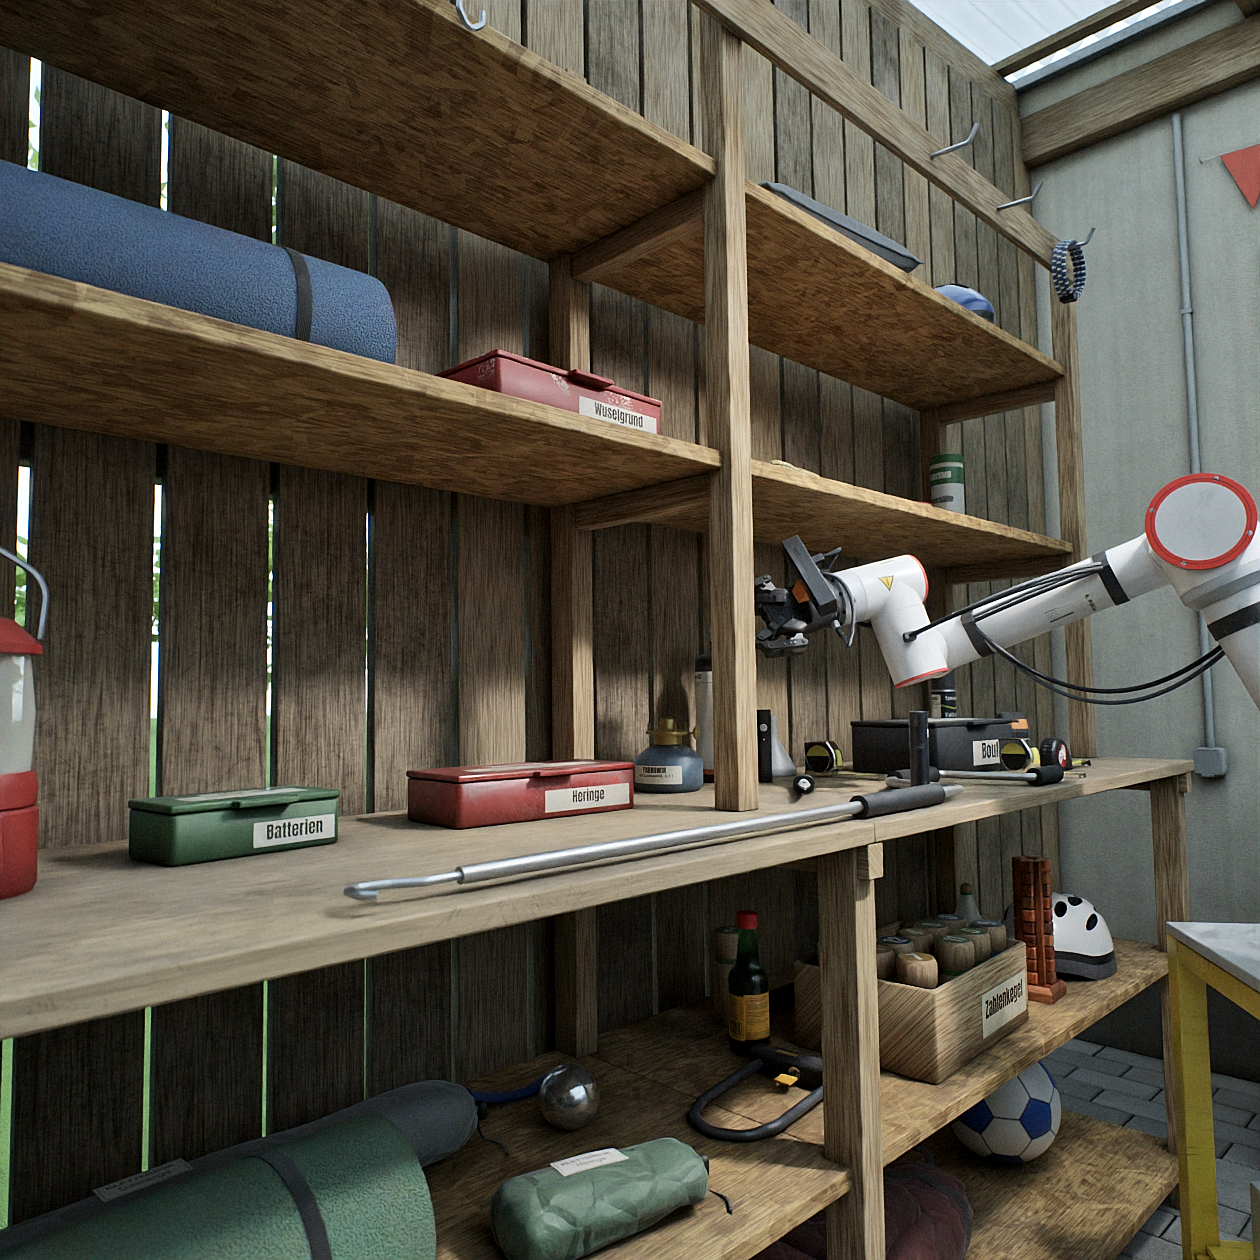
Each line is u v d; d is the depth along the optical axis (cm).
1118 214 268.2
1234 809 242.6
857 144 216.2
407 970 123.9
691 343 171.0
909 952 131.8
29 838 72.1
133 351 76.3
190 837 83.2
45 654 96.8
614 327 157.4
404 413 94.0
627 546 156.6
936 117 244.8
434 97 104.4
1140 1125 214.5
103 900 69.1
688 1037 141.4
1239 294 246.0
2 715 70.4
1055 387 202.0
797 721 187.1
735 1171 101.7
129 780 101.7
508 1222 85.0
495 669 136.6
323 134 110.9
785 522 157.5
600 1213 86.4
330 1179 72.8
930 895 220.0
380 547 124.7
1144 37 264.9
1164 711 255.1
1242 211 246.2
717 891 167.5
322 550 118.8
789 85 197.8
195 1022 105.1
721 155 120.5
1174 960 134.8
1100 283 271.0
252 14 91.3
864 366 192.9
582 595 139.6
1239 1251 129.5
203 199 110.9
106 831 99.8
